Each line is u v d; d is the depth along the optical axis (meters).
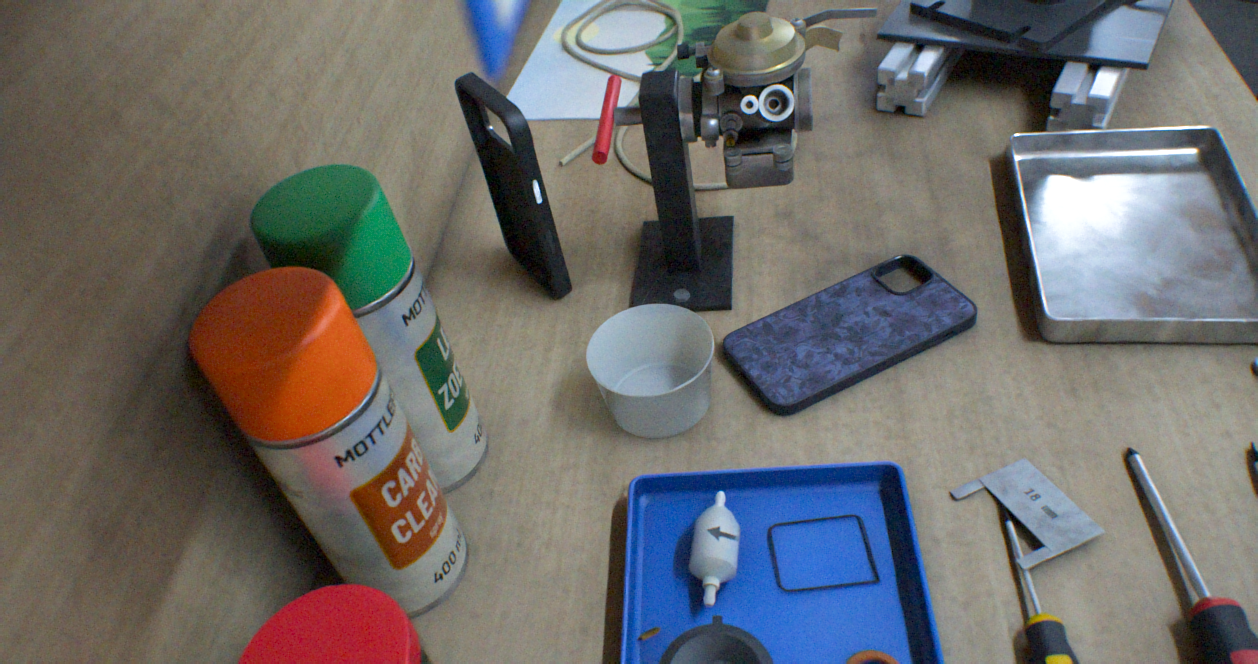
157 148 0.429
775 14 0.948
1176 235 0.635
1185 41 0.801
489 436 0.605
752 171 0.600
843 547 0.506
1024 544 0.494
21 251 0.351
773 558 0.507
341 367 0.408
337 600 0.432
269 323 0.399
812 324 0.617
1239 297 0.588
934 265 0.654
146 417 0.413
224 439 0.468
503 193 0.701
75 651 0.367
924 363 0.592
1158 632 0.451
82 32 0.387
